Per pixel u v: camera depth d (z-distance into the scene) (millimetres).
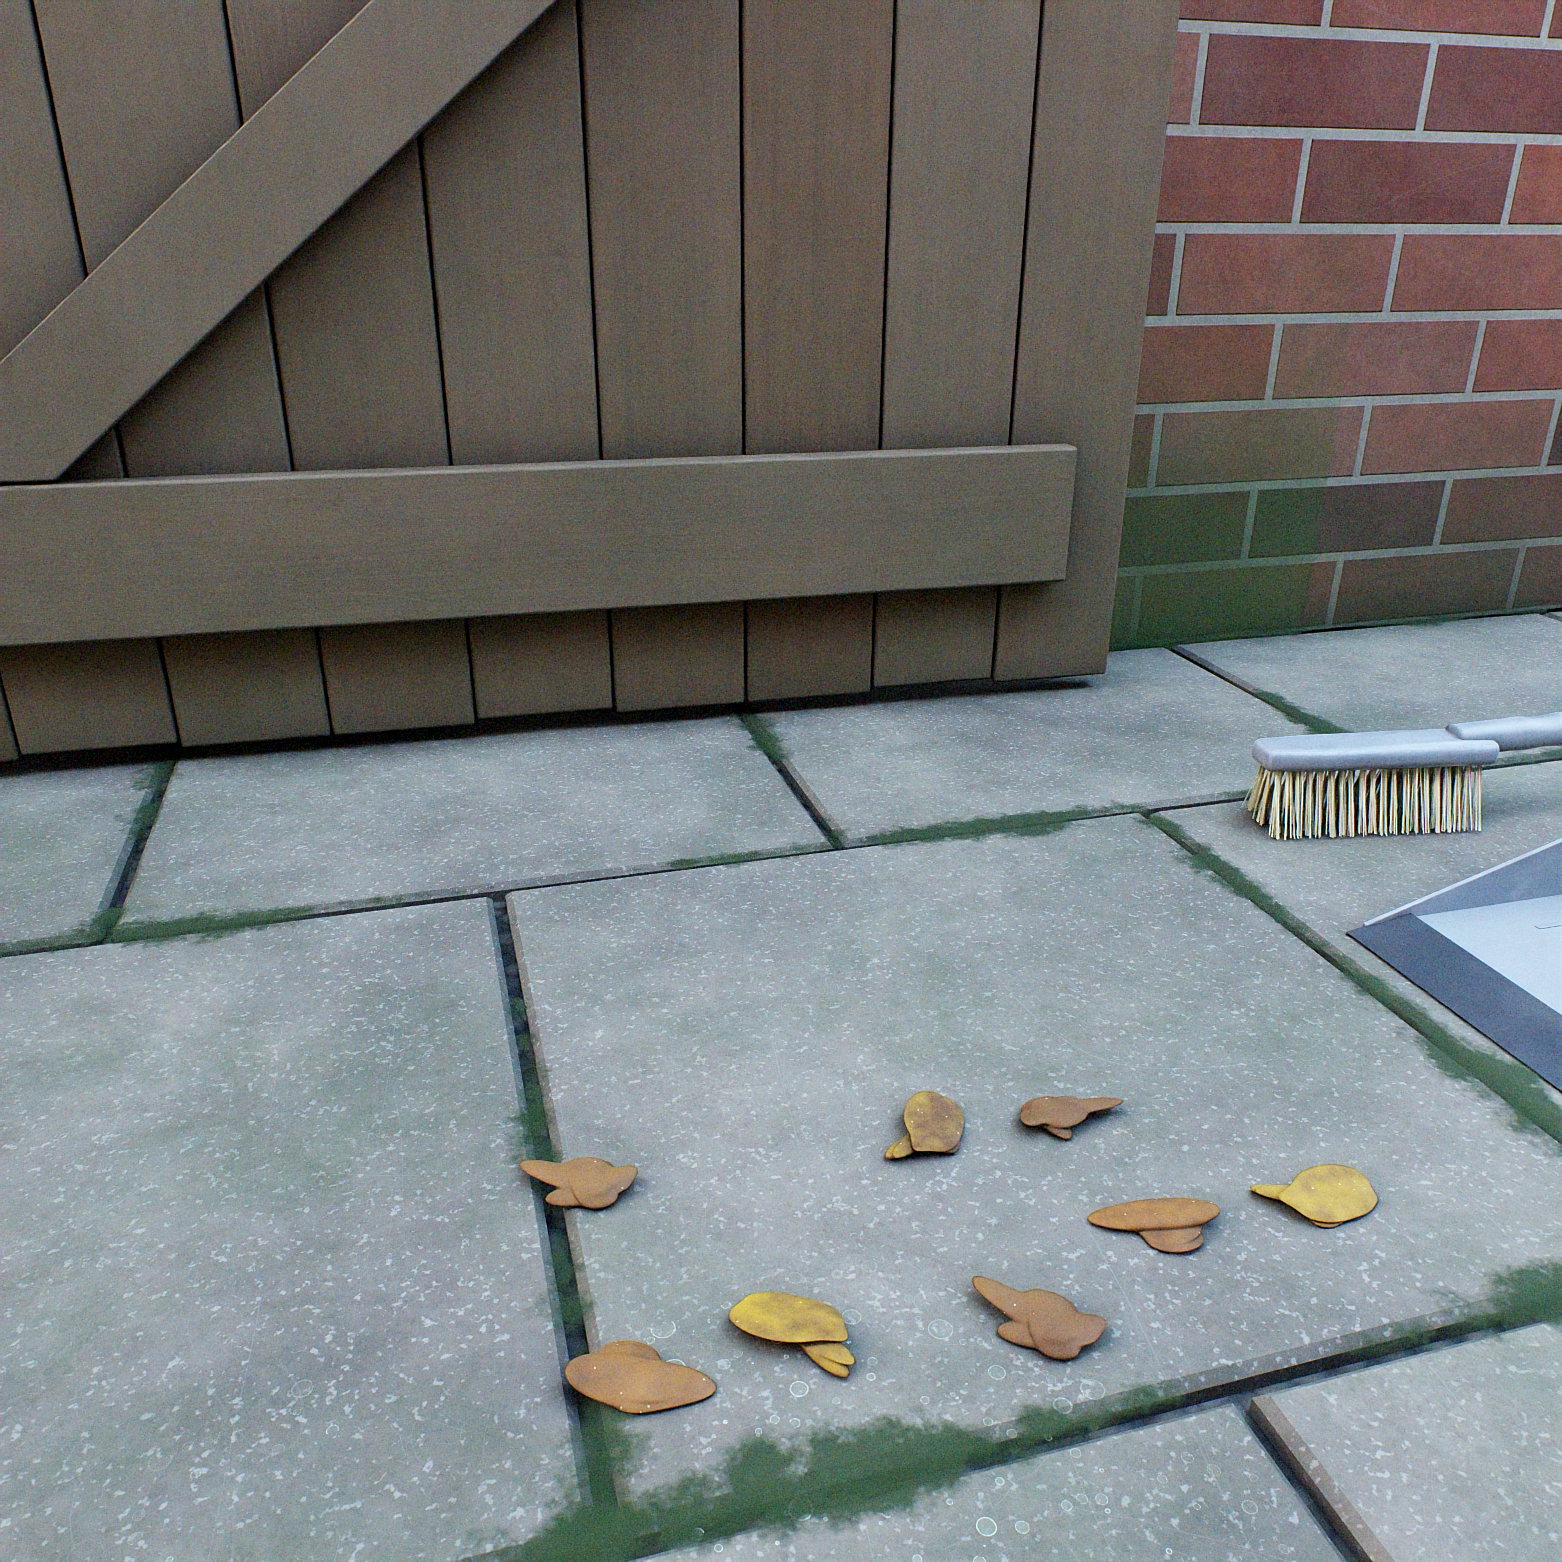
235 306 848
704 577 996
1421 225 1170
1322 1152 577
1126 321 1019
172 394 877
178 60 805
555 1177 550
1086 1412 454
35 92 794
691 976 708
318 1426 444
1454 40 1110
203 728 971
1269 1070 632
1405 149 1137
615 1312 491
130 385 851
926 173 939
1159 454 1187
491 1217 537
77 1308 491
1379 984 702
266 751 1002
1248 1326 486
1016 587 1088
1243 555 1255
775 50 883
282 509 903
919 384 999
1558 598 1387
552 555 961
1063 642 1120
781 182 917
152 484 876
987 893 796
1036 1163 570
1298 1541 407
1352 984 703
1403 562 1312
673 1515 413
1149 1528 411
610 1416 447
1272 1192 546
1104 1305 495
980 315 989
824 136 912
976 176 948
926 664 1096
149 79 805
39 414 845
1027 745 1023
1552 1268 512
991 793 936
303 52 819
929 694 1131
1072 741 1031
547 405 939
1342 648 1258
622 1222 535
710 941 742
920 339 985
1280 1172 565
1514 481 1311
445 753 1001
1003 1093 615
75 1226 531
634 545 973
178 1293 498
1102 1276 509
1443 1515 416
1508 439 1288
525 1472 428
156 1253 518
